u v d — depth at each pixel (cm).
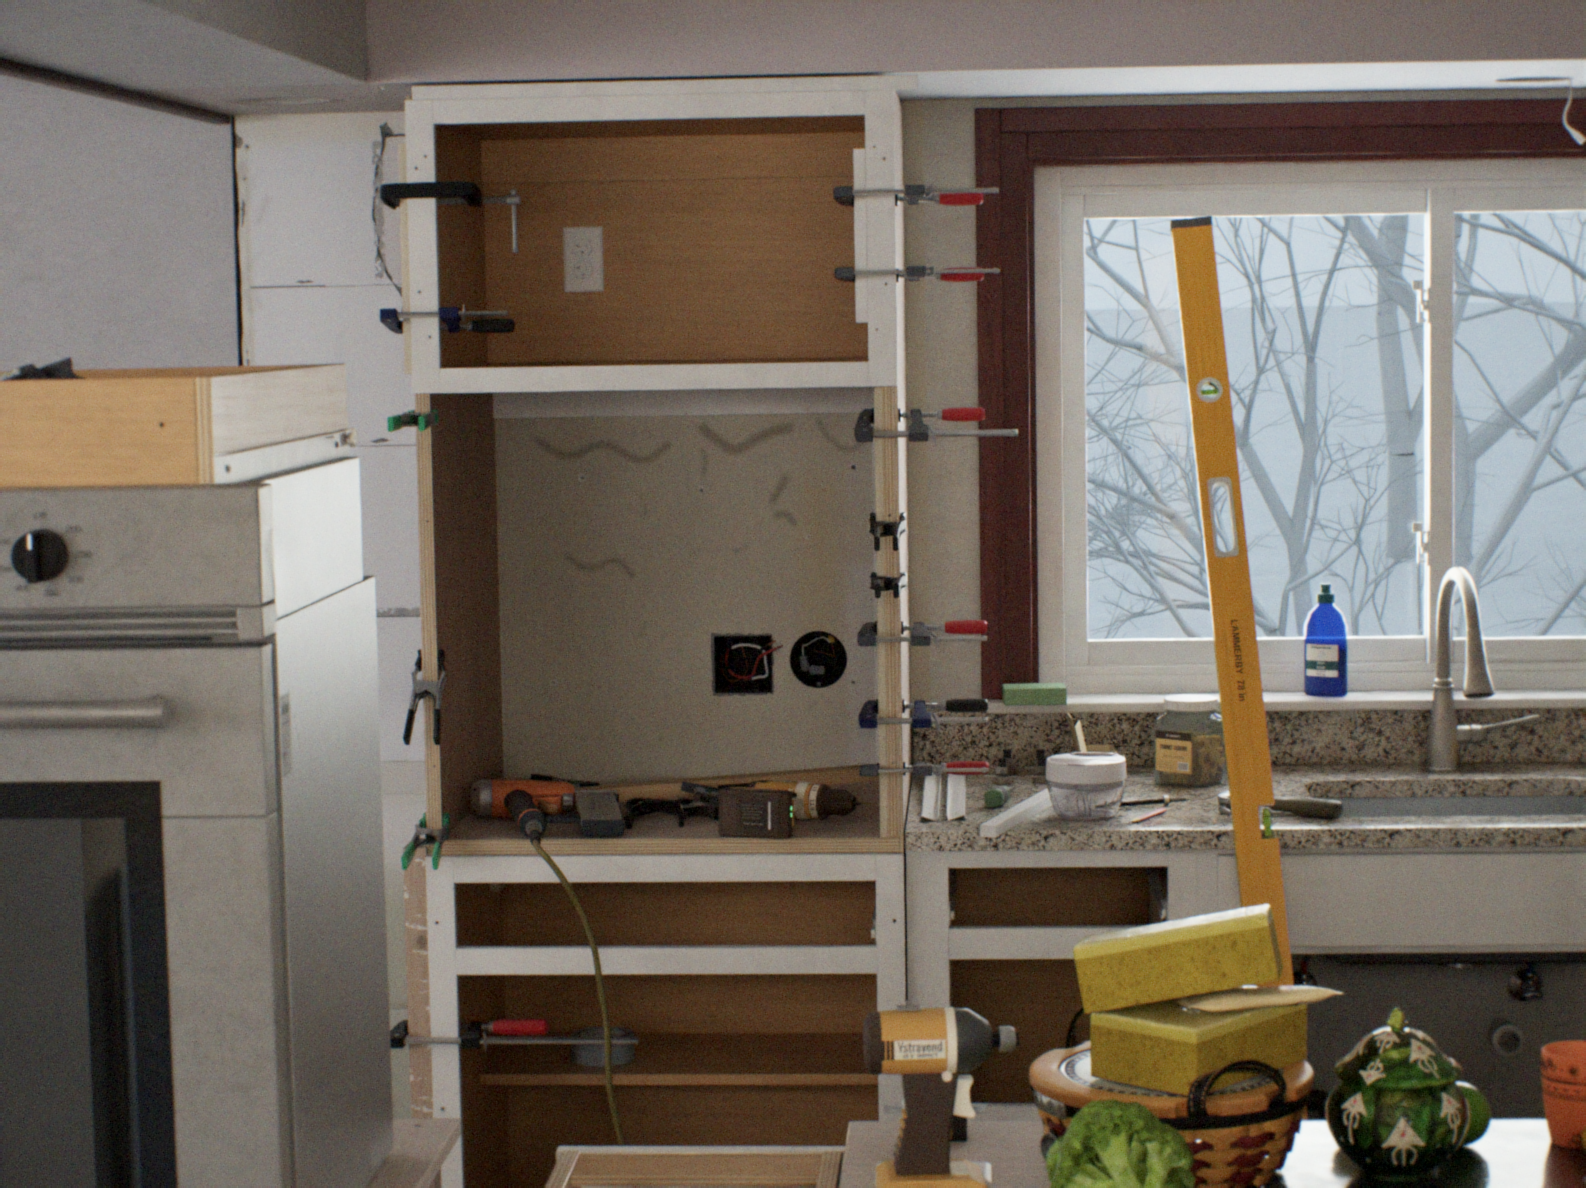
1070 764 485.2
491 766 538.5
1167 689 549.7
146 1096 243.0
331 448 288.0
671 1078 519.0
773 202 533.5
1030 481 542.1
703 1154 317.1
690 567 547.2
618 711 550.5
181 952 241.8
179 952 241.8
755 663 547.6
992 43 468.1
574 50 472.0
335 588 282.0
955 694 546.5
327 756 277.5
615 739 551.0
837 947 484.1
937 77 483.5
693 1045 538.8
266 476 259.6
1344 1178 296.2
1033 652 545.0
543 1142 552.1
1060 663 550.4
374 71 474.1
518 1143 552.4
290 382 271.5
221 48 407.2
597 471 546.5
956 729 545.0
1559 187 537.9
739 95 472.2
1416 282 542.2
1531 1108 547.5
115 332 549.3
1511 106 529.0
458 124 488.0
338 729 282.4
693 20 470.5
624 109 473.4
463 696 509.9
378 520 549.7
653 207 534.8
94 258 548.3
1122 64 467.2
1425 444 548.2
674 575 547.5
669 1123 550.3
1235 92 528.7
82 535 239.0
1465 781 523.1
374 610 300.2
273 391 264.9
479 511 528.5
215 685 239.5
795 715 548.6
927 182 538.2
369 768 296.6
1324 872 478.4
